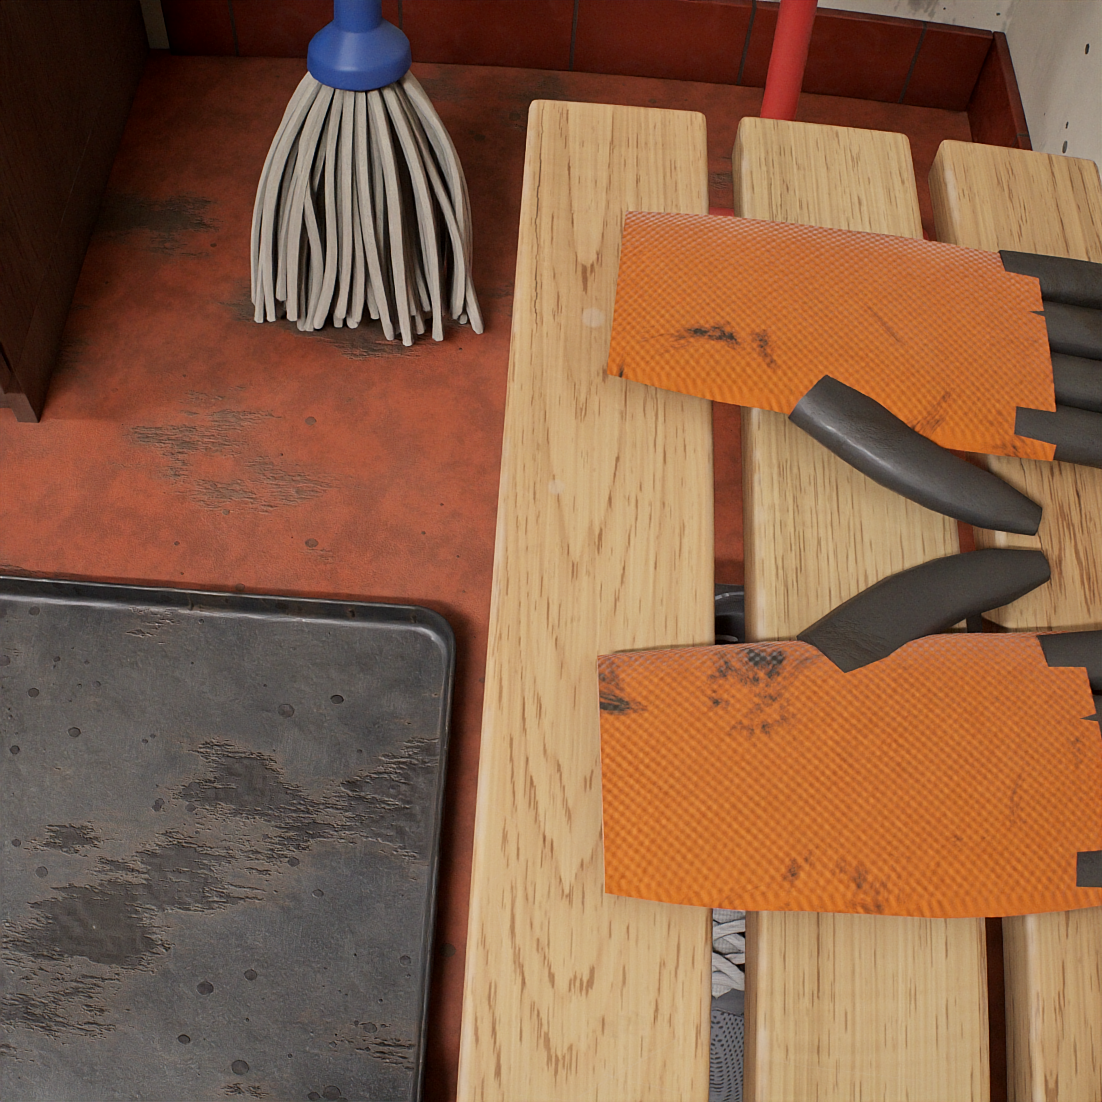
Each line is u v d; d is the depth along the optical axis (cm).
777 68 86.6
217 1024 80.9
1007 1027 42.8
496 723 44.6
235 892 84.9
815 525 48.5
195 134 114.5
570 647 46.0
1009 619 47.3
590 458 49.3
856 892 40.9
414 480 99.8
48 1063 79.0
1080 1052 40.2
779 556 47.9
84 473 98.9
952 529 48.7
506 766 44.0
